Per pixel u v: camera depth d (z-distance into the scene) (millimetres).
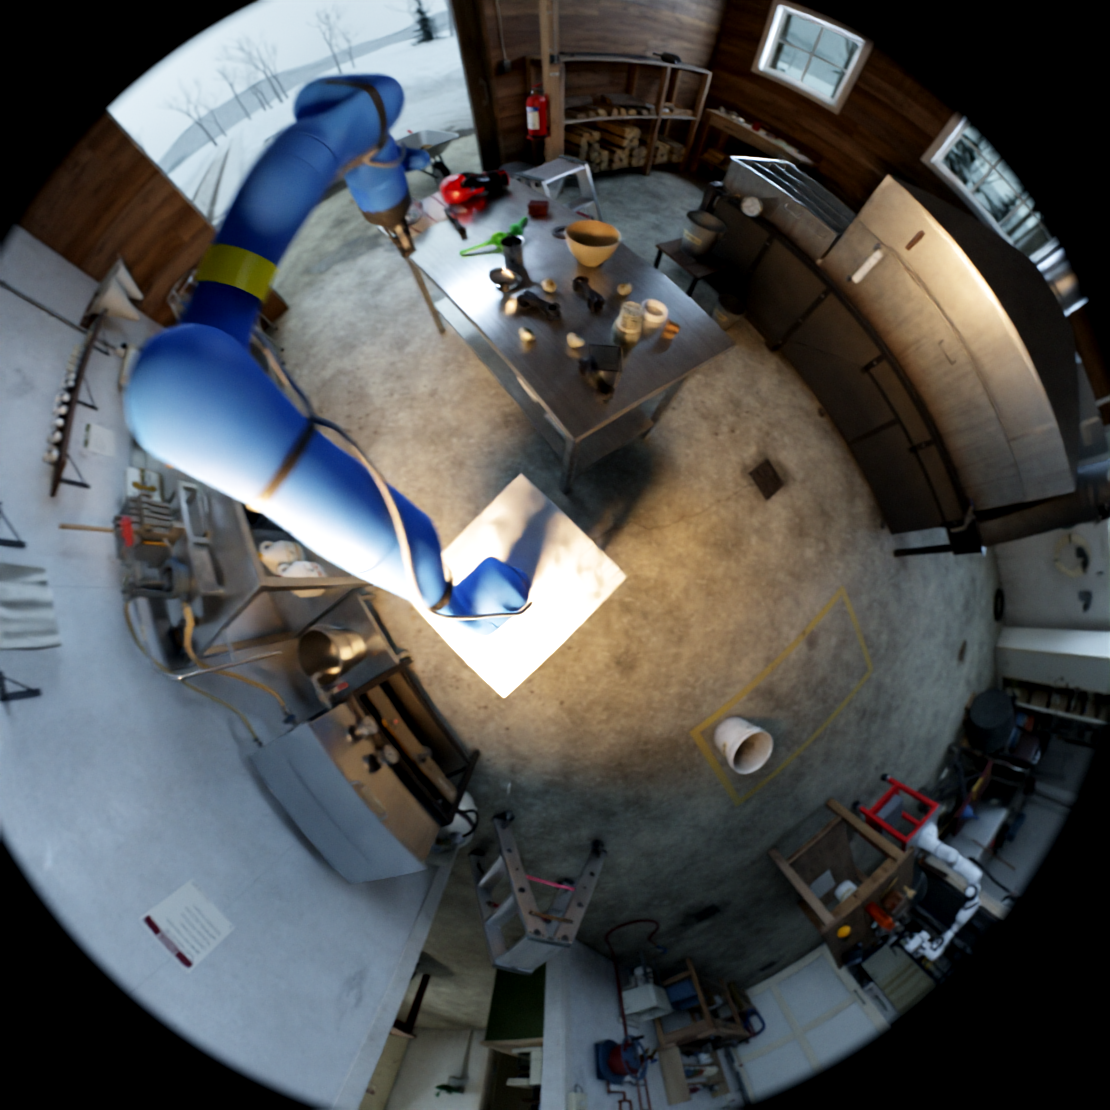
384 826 719
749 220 1075
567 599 746
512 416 1717
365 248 1993
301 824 727
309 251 2074
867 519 1522
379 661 1426
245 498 163
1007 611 1152
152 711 559
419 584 311
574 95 1134
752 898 1246
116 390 758
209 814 522
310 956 362
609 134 1516
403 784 948
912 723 1296
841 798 1303
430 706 1457
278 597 1471
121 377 738
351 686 1420
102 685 410
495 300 860
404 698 1441
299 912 494
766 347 1683
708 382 1677
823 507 1557
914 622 1403
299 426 179
